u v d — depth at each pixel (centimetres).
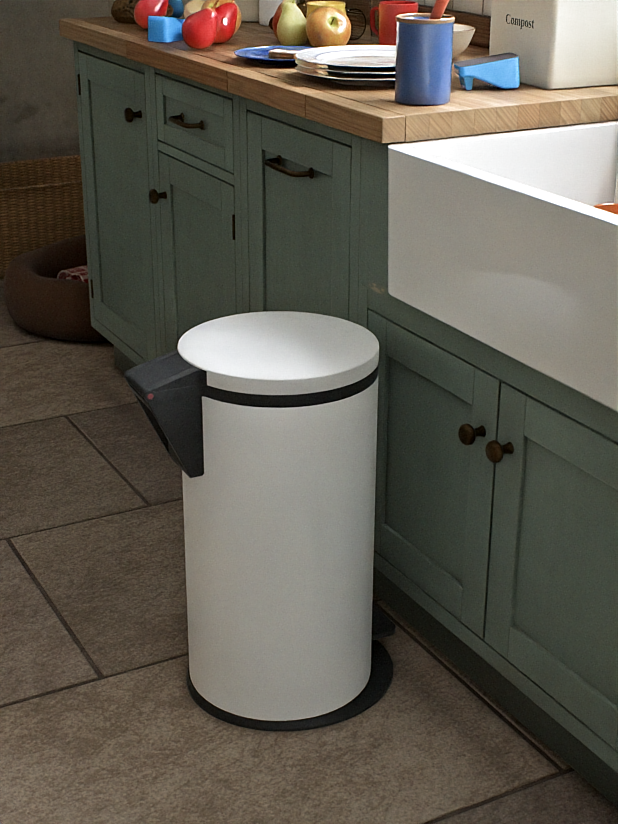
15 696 214.8
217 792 192.6
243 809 189.2
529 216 169.2
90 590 246.2
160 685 217.7
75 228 435.2
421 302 196.8
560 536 181.1
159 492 284.6
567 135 210.9
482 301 182.4
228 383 185.8
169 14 314.9
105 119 313.4
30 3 451.5
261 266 249.3
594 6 217.1
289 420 186.3
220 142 257.3
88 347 370.1
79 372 351.8
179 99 269.8
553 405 175.9
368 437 196.3
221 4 277.3
